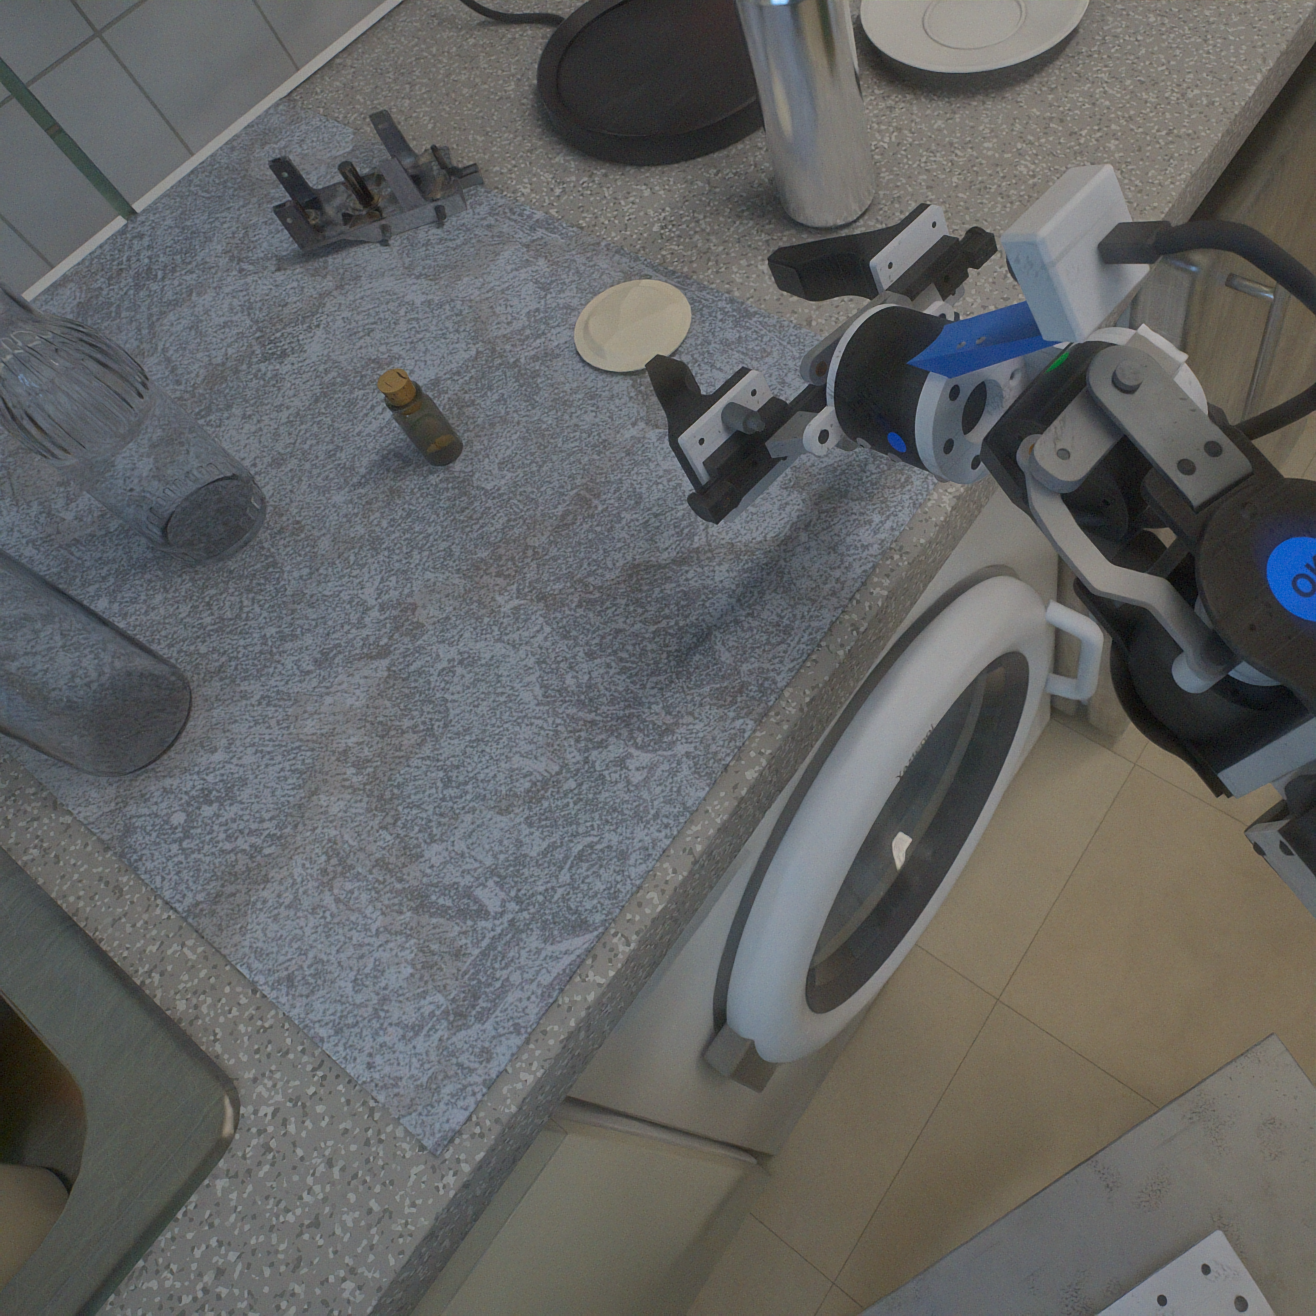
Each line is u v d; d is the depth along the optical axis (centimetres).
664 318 64.0
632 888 48.5
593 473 60.3
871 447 43.4
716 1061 83.1
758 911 77.2
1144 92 70.1
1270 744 34.1
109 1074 47.5
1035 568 103.9
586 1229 70.9
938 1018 129.5
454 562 58.6
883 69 74.7
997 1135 122.6
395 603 57.8
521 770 52.0
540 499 59.9
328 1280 42.6
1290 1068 80.5
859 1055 128.6
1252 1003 125.8
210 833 52.5
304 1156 45.0
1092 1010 127.7
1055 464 33.9
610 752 51.9
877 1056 128.3
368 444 63.6
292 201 68.8
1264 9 72.6
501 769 52.2
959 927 134.3
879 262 45.7
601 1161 67.7
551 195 72.8
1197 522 33.0
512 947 47.9
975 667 83.1
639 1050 73.4
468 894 49.3
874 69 74.8
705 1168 88.1
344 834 51.6
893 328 41.5
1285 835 32.1
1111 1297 75.0
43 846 53.7
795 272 50.2
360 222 72.2
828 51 57.6
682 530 57.7
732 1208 101.8
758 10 55.3
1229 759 38.2
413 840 51.0
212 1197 44.7
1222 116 68.1
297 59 82.1
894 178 69.2
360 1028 47.0
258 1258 43.3
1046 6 74.0
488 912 48.8
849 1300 116.7
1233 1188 77.2
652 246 69.1
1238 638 31.3
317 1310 42.2
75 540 62.9
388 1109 45.2
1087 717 139.4
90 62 71.3
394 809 51.9
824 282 50.5
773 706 52.2
